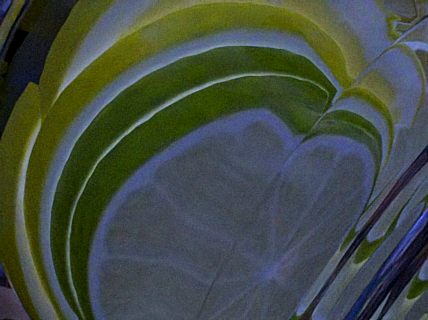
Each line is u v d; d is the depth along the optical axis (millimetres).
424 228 78
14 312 788
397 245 79
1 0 302
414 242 78
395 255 78
